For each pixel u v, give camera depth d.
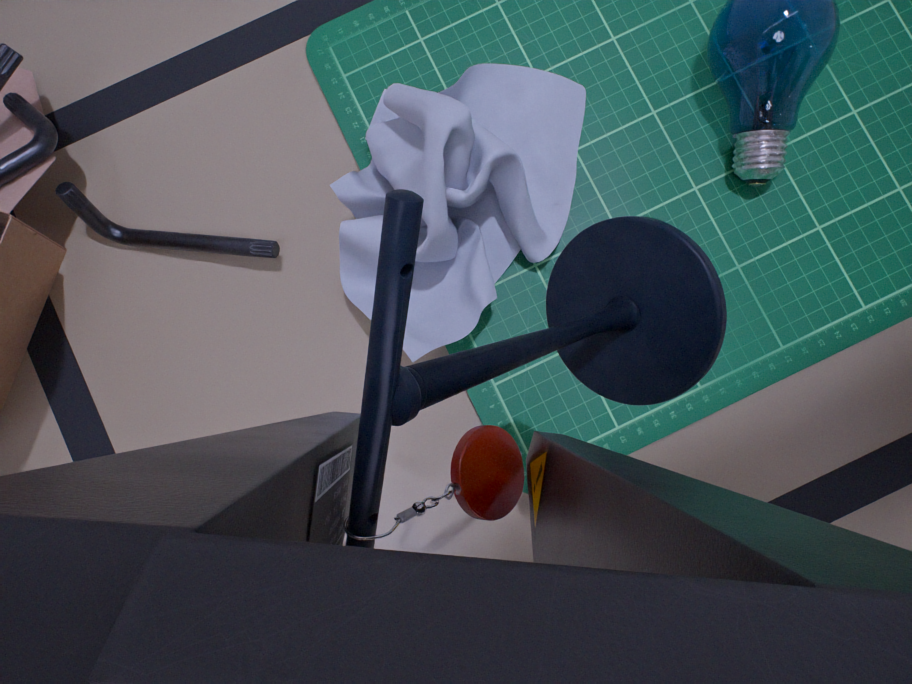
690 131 0.338
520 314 0.330
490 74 0.332
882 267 0.326
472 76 0.329
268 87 0.352
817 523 0.058
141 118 0.352
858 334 0.323
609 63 0.343
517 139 0.336
